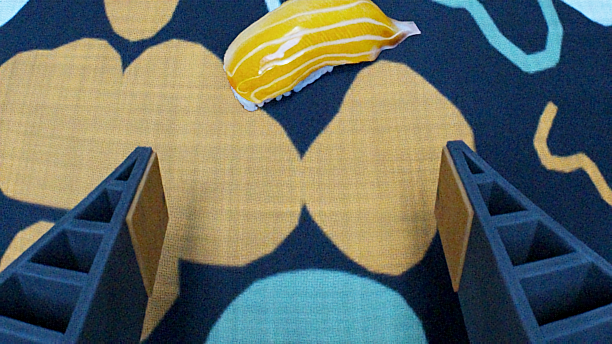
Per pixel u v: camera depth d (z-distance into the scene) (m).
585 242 0.154
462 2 0.208
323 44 0.173
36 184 0.158
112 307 0.076
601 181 0.166
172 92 0.182
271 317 0.142
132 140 0.171
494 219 0.088
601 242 0.153
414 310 0.144
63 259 0.082
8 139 0.166
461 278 0.097
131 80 0.183
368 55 0.184
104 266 0.076
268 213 0.160
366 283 0.149
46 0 0.200
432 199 0.164
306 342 0.138
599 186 0.165
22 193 0.155
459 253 0.097
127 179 0.103
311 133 0.176
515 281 0.073
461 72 0.190
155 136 0.172
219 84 0.184
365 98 0.184
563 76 0.190
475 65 0.192
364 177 0.168
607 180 0.166
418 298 0.146
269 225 0.158
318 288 0.148
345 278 0.150
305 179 0.167
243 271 0.149
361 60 0.183
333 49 0.175
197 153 0.170
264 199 0.163
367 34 0.181
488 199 0.101
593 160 0.171
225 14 0.201
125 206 0.091
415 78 0.189
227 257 0.152
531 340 0.061
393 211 0.162
